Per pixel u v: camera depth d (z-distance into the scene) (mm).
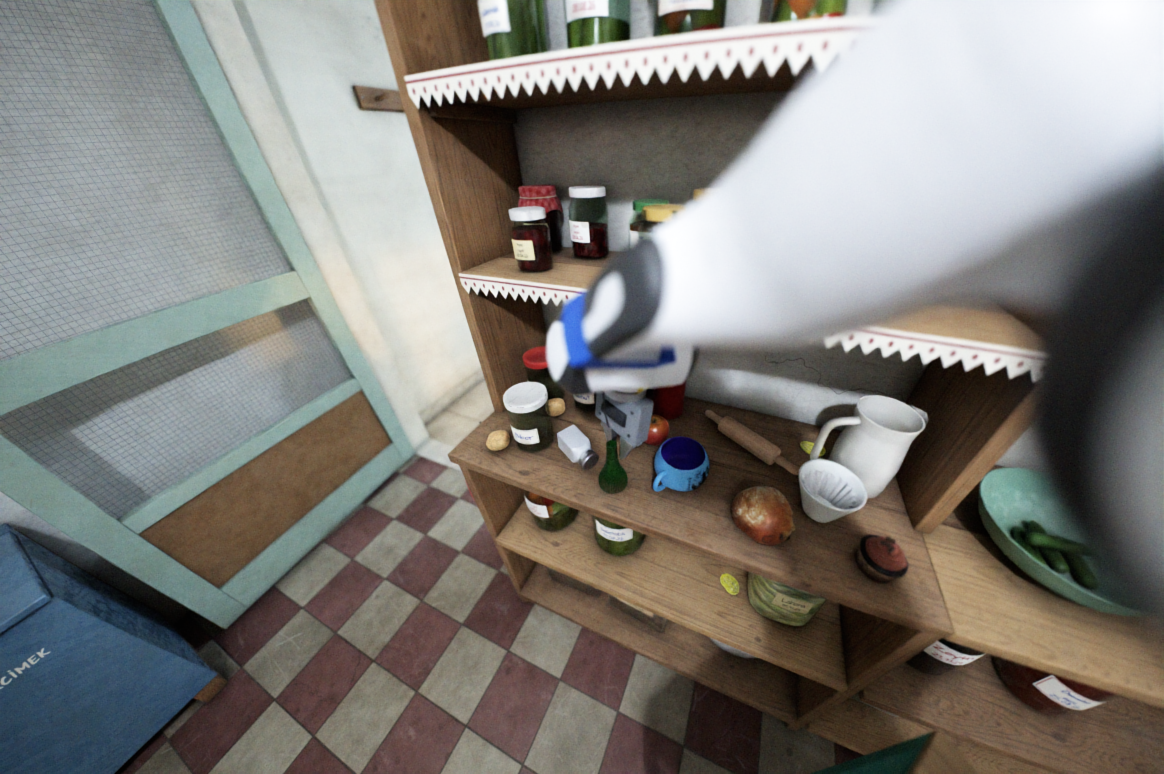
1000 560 510
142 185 896
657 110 577
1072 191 74
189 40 820
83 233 820
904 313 130
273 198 1060
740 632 726
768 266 141
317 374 1425
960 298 111
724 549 544
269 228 1080
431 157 532
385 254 1592
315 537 1358
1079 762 526
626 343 234
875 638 592
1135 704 579
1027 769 730
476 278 619
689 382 865
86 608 716
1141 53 57
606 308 232
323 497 1377
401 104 1493
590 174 679
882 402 600
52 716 664
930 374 607
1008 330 397
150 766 828
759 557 531
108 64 792
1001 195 81
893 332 405
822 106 106
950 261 99
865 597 477
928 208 91
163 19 777
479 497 825
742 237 147
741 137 553
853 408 732
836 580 498
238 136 952
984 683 630
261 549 1187
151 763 833
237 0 975
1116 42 58
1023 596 465
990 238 90
